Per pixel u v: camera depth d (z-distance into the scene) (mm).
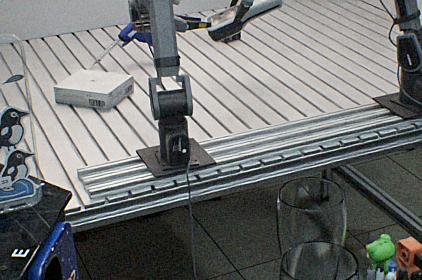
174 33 1623
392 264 929
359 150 1852
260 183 1762
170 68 1629
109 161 1719
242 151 1770
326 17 2653
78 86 2060
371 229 3104
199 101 2052
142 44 2483
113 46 2296
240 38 2489
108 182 1666
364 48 2360
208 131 1883
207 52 2389
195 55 2370
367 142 1825
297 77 2175
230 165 1713
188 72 2245
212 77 2214
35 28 2570
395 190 3370
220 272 2888
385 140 1858
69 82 2088
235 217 3229
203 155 1712
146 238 3116
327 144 1793
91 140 1866
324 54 2328
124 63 2334
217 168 1703
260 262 2934
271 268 2897
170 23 1613
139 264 2957
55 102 2086
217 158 1709
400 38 1829
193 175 1687
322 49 2368
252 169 1726
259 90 2100
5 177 611
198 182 1684
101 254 3028
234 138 1806
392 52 2319
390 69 2198
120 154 1793
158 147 1757
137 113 1998
